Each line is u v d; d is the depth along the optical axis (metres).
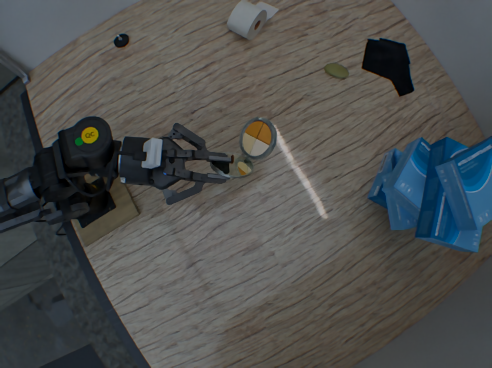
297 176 0.680
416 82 0.708
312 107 0.698
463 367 0.391
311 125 0.693
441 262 0.655
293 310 0.647
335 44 0.718
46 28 0.624
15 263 4.531
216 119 0.695
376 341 0.636
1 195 0.378
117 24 0.730
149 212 0.673
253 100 0.700
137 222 0.670
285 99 0.700
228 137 0.691
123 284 0.654
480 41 0.537
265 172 0.681
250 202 0.674
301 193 0.676
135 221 0.670
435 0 0.590
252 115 0.696
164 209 0.673
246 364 0.633
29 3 0.516
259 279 0.656
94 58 0.719
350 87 0.704
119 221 0.657
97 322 1.335
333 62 0.712
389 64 0.706
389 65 0.706
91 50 0.722
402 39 0.723
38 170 0.398
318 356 0.634
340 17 0.729
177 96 0.703
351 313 0.645
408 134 0.691
